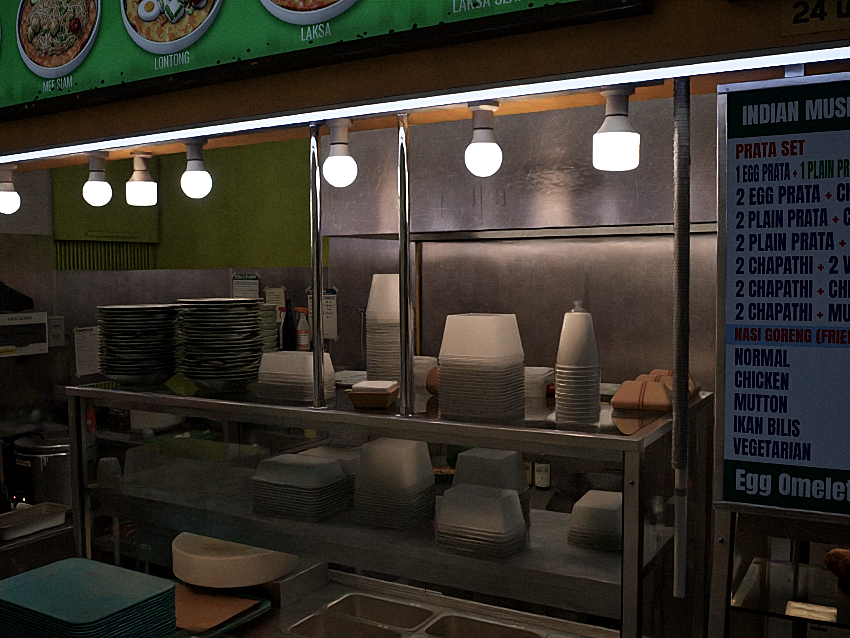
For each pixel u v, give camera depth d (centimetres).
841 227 131.7
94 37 199.2
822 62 138.2
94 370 530.4
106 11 196.6
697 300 392.4
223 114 186.9
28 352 479.6
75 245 514.7
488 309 447.2
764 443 139.3
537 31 148.8
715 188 299.9
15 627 194.9
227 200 535.7
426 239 447.5
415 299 469.4
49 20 207.4
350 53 162.8
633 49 140.4
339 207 382.9
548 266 428.9
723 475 142.8
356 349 491.3
